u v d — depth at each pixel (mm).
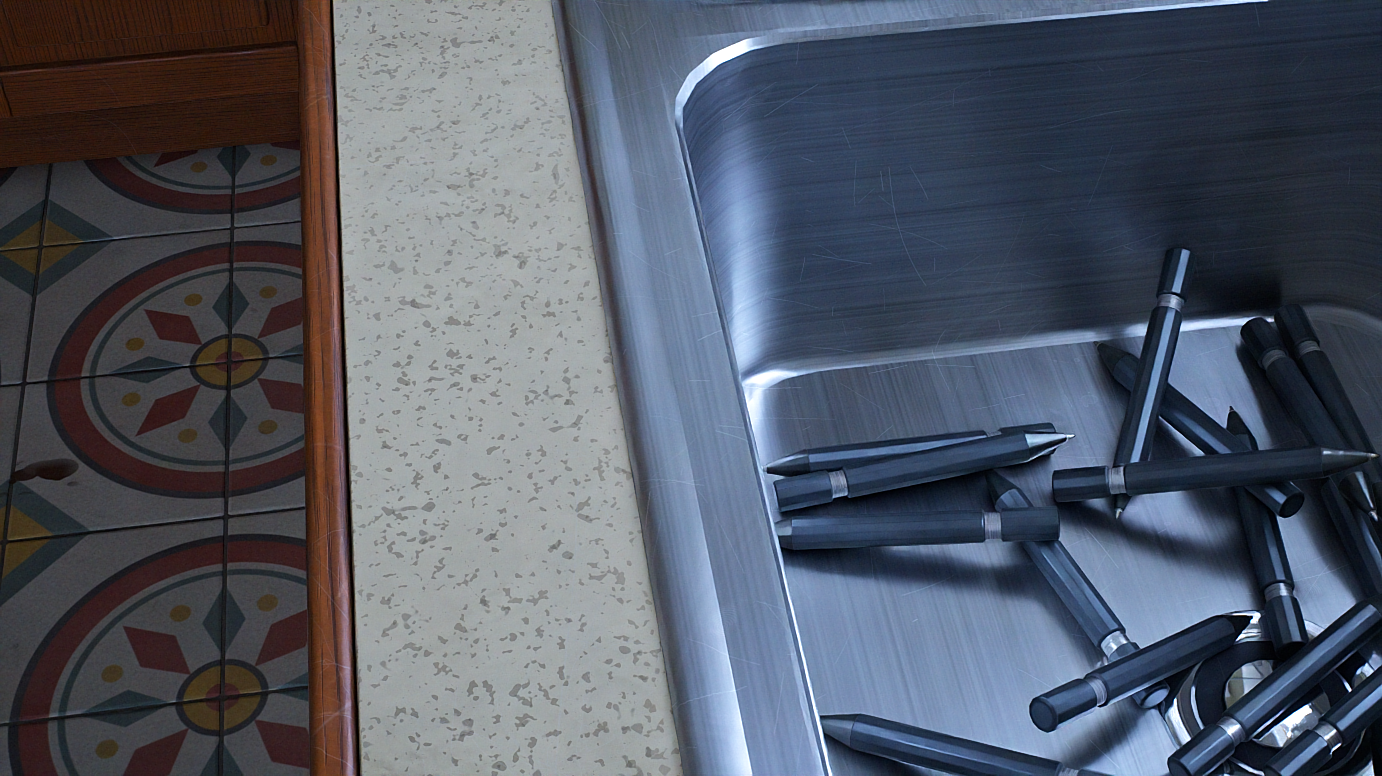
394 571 548
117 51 1901
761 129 749
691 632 529
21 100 1913
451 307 623
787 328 826
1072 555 768
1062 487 778
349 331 616
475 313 622
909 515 757
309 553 555
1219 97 776
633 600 542
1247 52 762
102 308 1912
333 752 507
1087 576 761
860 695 721
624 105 693
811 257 801
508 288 630
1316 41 764
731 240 776
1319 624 745
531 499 567
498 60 715
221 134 2072
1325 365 824
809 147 761
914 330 839
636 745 509
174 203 2022
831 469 787
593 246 644
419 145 680
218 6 1871
